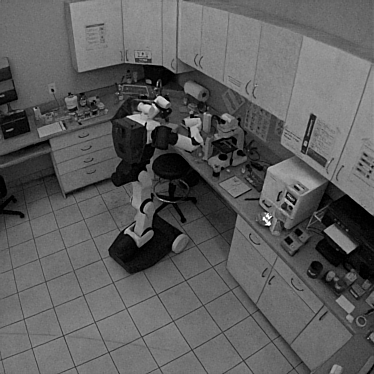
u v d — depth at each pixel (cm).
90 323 233.9
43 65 292.3
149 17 273.6
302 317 187.4
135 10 271.2
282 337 228.5
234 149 237.7
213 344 225.0
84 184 346.0
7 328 220.8
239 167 250.7
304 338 191.8
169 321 239.8
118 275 272.0
